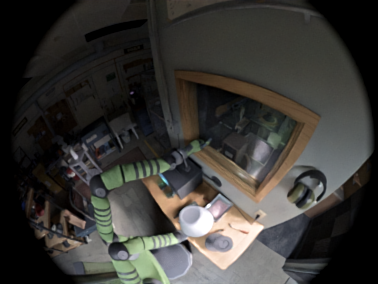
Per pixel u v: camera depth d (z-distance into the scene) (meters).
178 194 0.834
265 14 0.137
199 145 0.659
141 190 1.937
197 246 0.631
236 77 0.373
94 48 1.286
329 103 0.143
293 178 0.351
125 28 1.204
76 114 1.869
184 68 0.550
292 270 0.379
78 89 1.538
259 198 0.569
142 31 1.798
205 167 0.951
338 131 0.139
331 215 0.506
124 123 2.513
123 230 1.335
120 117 2.360
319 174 0.205
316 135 0.219
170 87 0.751
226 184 0.823
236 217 0.773
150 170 0.497
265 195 0.518
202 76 0.479
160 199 0.948
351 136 0.096
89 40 0.901
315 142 0.229
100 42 1.262
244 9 0.165
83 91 1.770
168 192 0.999
